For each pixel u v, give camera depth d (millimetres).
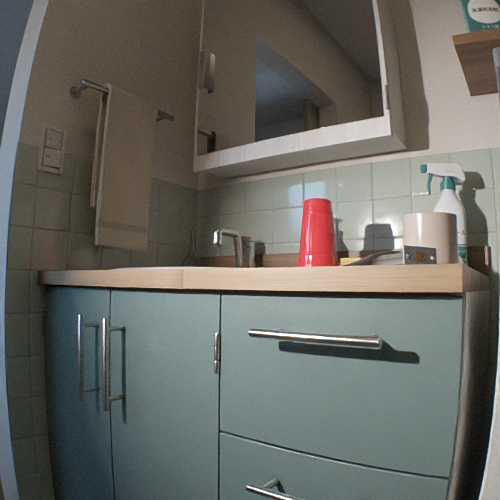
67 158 973
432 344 423
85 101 1014
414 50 963
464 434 469
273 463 528
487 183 850
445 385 410
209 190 1339
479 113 865
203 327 616
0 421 852
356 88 900
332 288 478
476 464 807
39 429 876
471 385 505
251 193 1239
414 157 956
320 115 952
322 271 487
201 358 614
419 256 475
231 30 1141
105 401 684
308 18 986
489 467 294
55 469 870
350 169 1055
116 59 1093
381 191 1003
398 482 427
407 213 960
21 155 870
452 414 402
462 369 419
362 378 467
